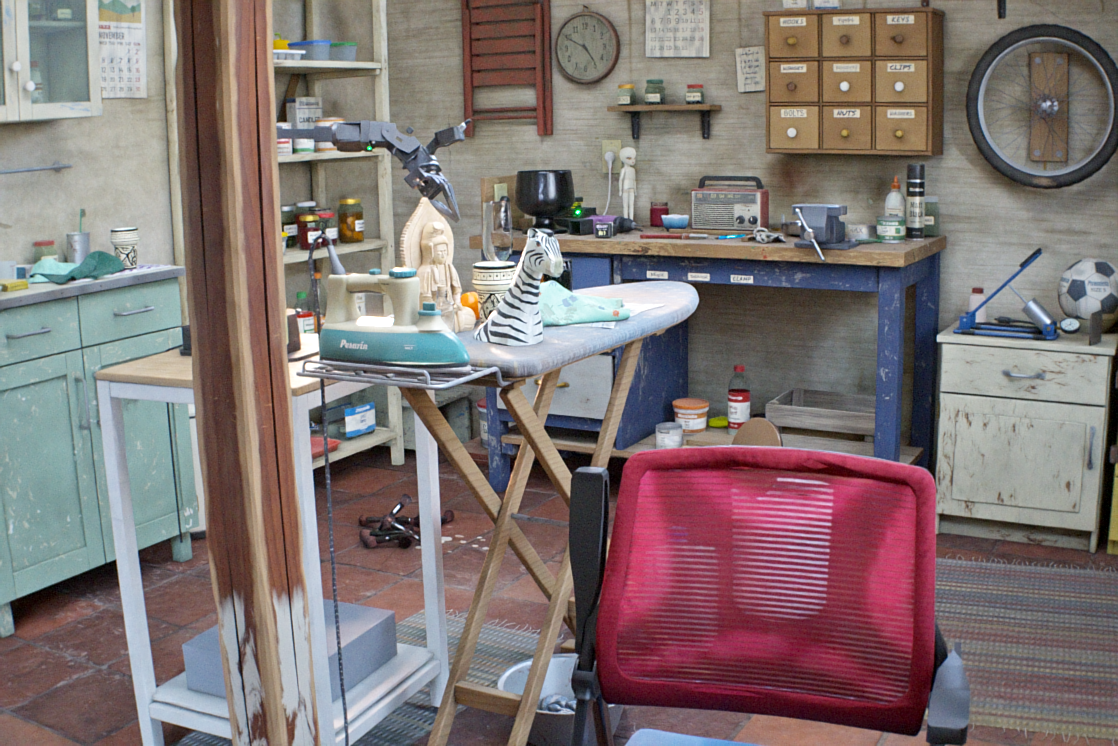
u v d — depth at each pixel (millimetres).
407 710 2682
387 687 2460
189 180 1567
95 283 3188
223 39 1501
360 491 4339
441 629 2618
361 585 3446
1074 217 3732
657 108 4221
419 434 2526
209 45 1508
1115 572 3353
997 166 3710
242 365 1587
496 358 1987
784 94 3928
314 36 4469
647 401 4174
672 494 1584
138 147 3841
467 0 4611
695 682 1550
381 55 4337
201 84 1527
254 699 1704
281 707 1701
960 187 3891
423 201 2196
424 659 2593
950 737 1238
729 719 2620
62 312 3119
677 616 1551
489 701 2289
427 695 2757
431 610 2606
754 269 3705
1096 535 3506
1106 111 3616
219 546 1673
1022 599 3195
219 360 1602
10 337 2955
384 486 4395
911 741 2483
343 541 3816
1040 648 2883
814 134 3908
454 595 3366
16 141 3415
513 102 4615
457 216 2325
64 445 3171
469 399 4978
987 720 2545
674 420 4387
